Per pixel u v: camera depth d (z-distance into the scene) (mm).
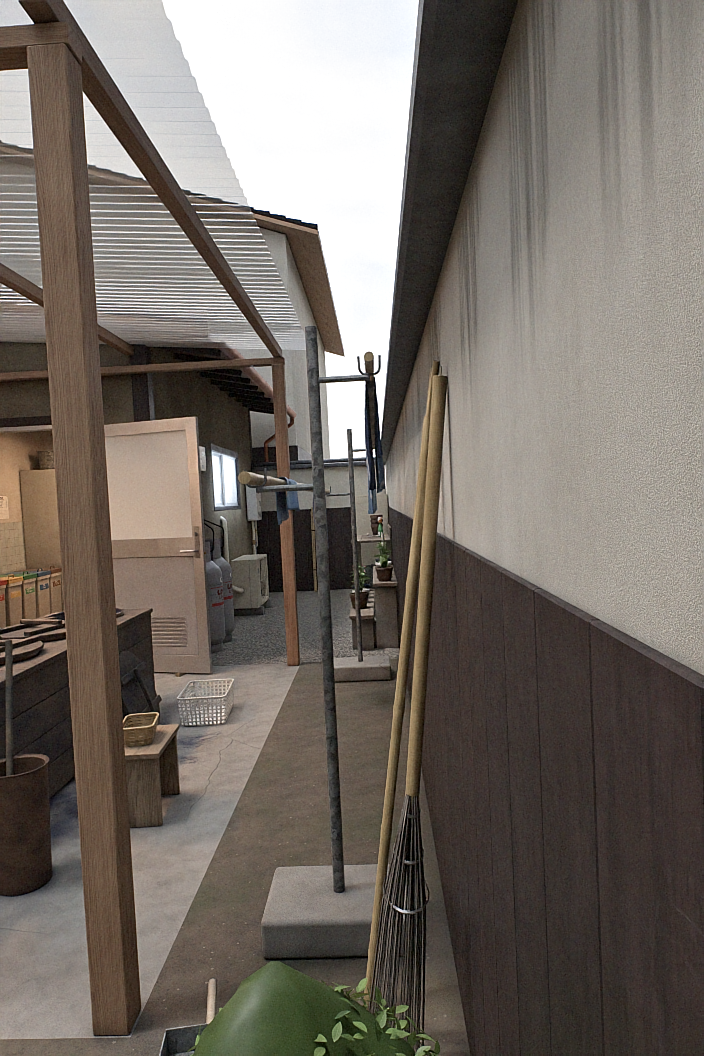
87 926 1659
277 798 2967
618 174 436
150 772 2751
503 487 876
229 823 2756
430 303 1724
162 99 2026
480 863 1219
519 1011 893
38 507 8391
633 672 428
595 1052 552
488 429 968
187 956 1951
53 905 2241
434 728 2223
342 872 2037
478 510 1099
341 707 4228
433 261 1417
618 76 428
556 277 588
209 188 2620
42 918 2171
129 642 4081
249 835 2647
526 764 772
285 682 4888
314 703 4340
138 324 4733
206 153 2333
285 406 5287
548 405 634
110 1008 1666
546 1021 731
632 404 430
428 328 1844
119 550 5388
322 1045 1010
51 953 1996
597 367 493
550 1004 708
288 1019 1000
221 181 2550
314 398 1971
